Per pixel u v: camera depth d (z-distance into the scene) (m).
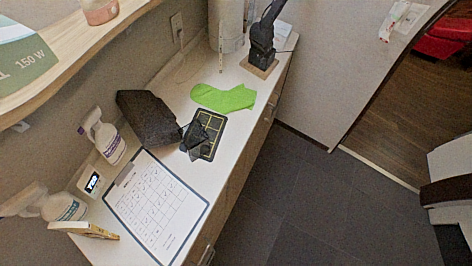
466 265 1.136
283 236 1.321
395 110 2.006
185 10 0.811
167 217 0.562
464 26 2.342
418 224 1.346
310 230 1.342
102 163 0.635
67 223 0.366
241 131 0.732
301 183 1.529
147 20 0.641
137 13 0.382
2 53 0.228
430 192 1.381
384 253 1.232
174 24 0.777
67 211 0.457
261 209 1.418
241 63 0.896
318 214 1.403
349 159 1.651
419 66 2.559
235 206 1.422
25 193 0.359
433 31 2.395
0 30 0.241
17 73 0.243
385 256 1.221
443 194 1.285
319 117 1.485
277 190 1.495
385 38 0.807
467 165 1.349
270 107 1.052
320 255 1.247
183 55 0.887
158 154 0.669
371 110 1.972
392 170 1.600
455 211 1.240
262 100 0.813
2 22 0.252
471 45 2.645
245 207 1.421
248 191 1.484
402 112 1.999
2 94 0.239
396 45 0.840
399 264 1.193
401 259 1.210
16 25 0.252
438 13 0.688
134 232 0.529
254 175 1.551
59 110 0.447
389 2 0.745
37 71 0.262
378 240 1.283
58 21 0.364
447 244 1.231
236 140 0.712
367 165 1.624
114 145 0.594
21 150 0.391
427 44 2.512
